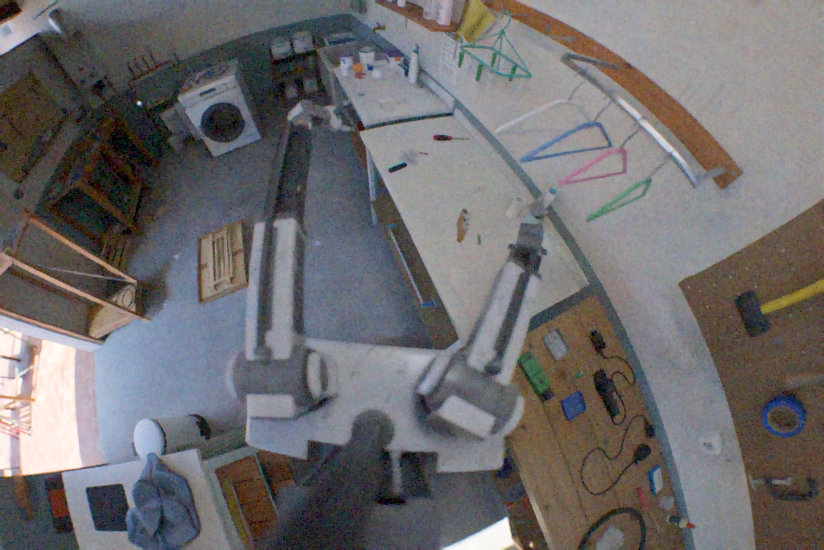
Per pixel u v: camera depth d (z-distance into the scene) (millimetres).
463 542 1171
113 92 1486
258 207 2024
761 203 255
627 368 765
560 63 609
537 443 667
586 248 861
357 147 1934
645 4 278
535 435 677
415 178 1094
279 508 252
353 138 1981
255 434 468
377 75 1381
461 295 891
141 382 1373
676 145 409
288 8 1813
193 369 1474
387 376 542
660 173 485
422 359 560
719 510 354
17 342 1197
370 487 163
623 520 540
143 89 1708
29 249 806
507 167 1105
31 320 757
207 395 1419
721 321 398
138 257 1774
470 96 1134
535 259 510
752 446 289
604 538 508
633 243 653
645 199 561
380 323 1707
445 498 1293
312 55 2469
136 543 384
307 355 407
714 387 439
